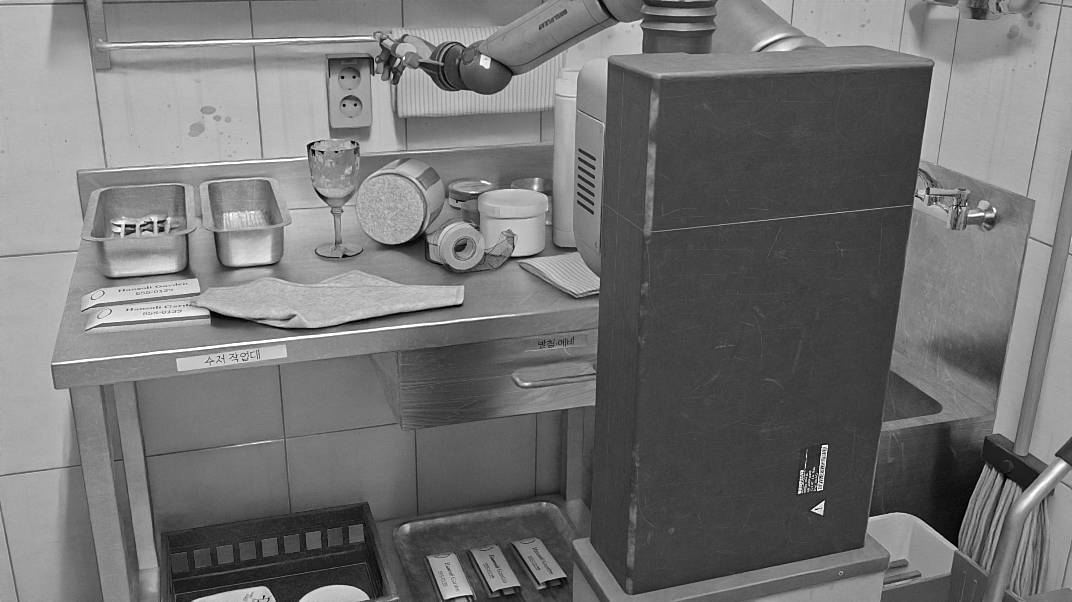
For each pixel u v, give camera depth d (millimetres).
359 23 1801
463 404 1457
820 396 868
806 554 923
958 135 2066
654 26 910
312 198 1857
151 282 1506
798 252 812
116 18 1686
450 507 2185
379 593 1846
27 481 1900
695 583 892
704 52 918
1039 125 1866
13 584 1958
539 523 2115
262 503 2054
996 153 1973
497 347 1442
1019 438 1885
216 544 1878
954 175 2076
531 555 1985
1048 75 1836
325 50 1799
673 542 870
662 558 872
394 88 1831
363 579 1929
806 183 793
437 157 1899
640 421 819
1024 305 1943
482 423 2140
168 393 1922
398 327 1365
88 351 1280
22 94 1683
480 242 1542
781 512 897
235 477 2018
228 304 1387
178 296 1432
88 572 1995
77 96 1708
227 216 1751
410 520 2086
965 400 2089
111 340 1312
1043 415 1925
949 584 1643
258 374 1961
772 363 840
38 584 1973
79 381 1265
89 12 1662
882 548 942
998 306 1996
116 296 1412
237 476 2019
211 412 1959
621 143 788
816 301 833
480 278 1536
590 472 2260
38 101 1693
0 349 1807
